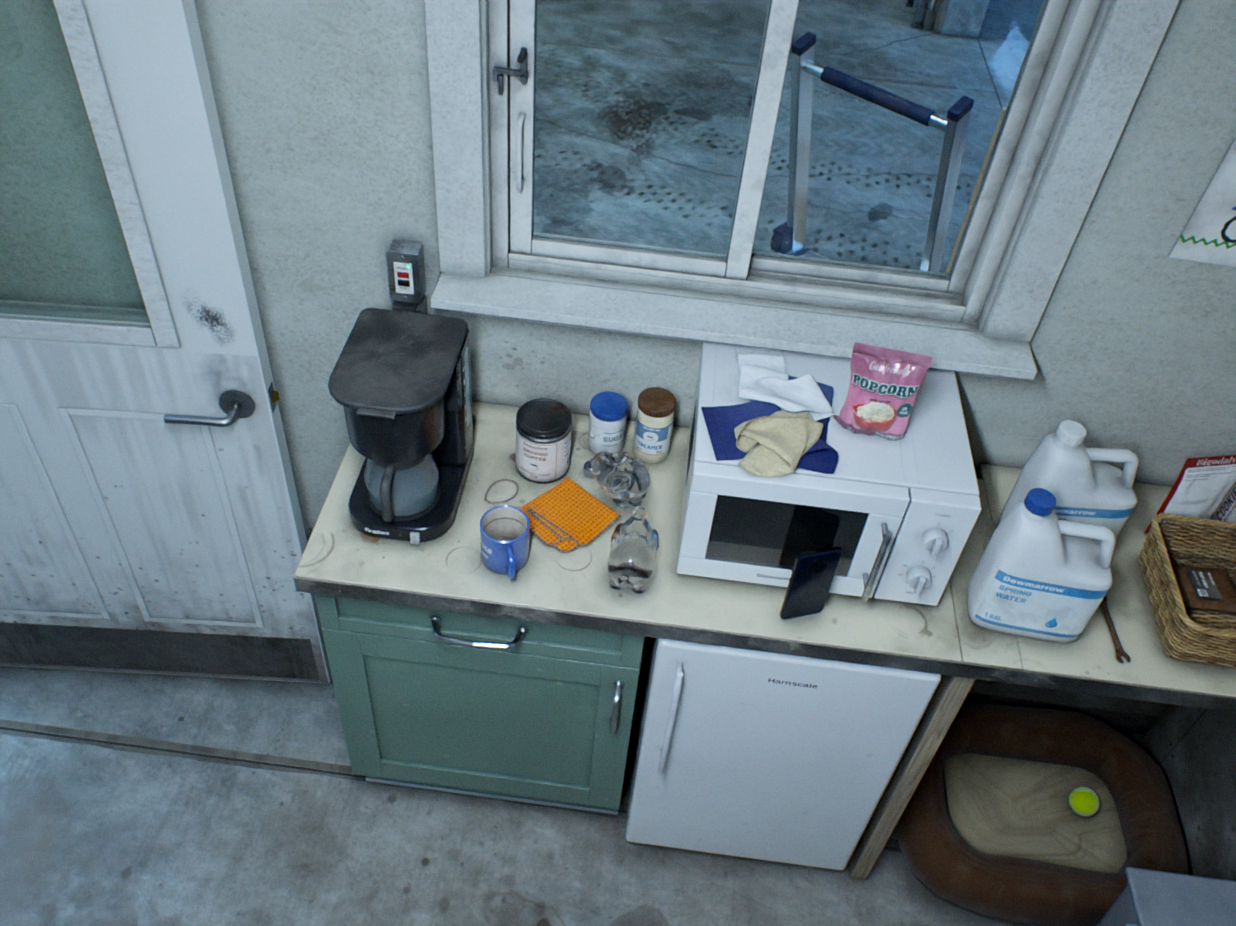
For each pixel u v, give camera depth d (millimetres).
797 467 1682
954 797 2481
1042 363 1936
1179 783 2519
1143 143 1627
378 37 1642
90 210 1928
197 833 2357
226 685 2633
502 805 2453
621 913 2293
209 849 2333
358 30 1637
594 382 2085
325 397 2193
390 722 2169
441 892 2299
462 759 2243
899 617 1822
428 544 1869
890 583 1797
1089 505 1825
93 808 2382
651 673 1954
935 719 1910
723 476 1664
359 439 1708
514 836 2402
